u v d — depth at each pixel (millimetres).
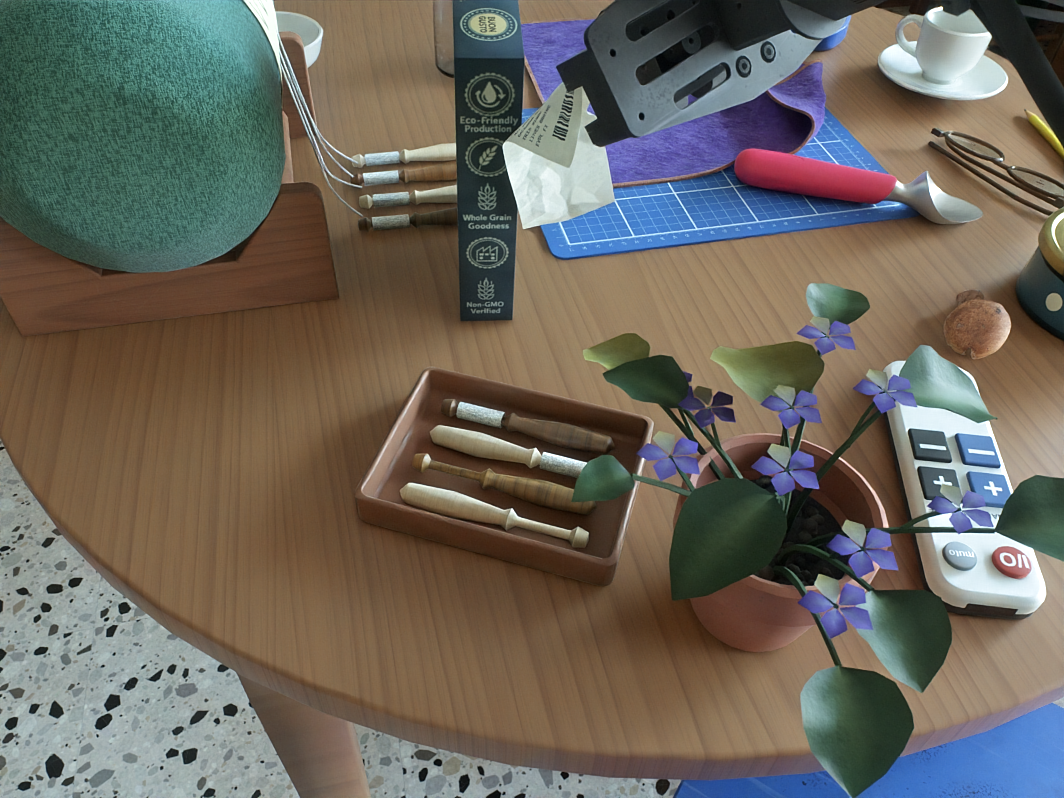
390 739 1134
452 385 517
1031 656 418
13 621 1238
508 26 445
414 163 711
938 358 376
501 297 560
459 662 408
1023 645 422
